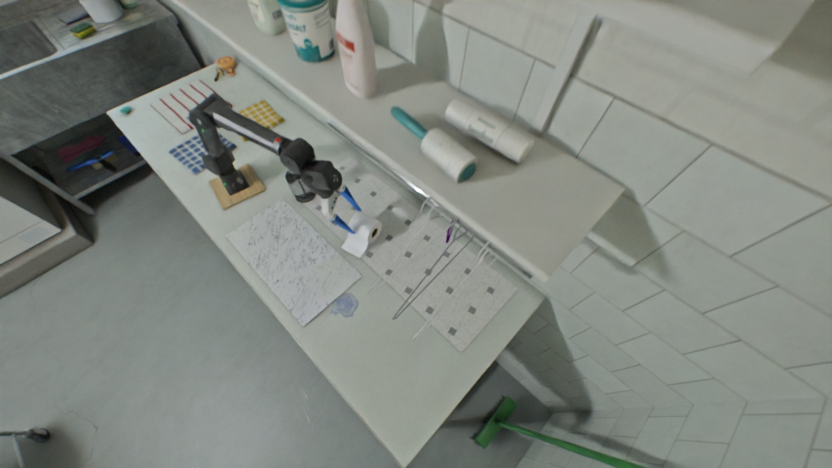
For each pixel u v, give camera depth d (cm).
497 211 54.3
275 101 145.7
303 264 104.4
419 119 65.8
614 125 53.5
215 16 85.9
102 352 177.5
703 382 76.0
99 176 214.7
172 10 192.7
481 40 61.0
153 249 209.9
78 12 183.5
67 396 166.5
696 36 20.6
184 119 138.6
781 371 60.1
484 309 97.2
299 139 79.9
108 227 218.2
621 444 96.7
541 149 61.7
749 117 41.5
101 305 190.9
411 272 103.2
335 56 76.8
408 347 91.8
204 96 146.3
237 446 155.8
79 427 159.6
